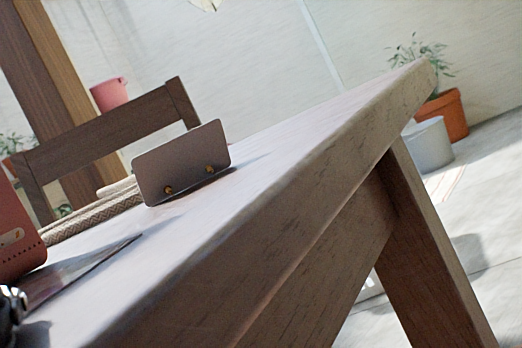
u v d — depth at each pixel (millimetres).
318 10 5432
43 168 1721
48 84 1917
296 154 333
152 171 426
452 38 5204
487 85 5207
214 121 431
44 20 1981
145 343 170
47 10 2499
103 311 178
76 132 1718
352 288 465
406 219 616
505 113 5145
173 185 439
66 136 1719
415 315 633
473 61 5198
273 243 248
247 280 223
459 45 5201
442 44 5017
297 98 5628
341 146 353
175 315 185
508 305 2098
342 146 354
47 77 1913
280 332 361
